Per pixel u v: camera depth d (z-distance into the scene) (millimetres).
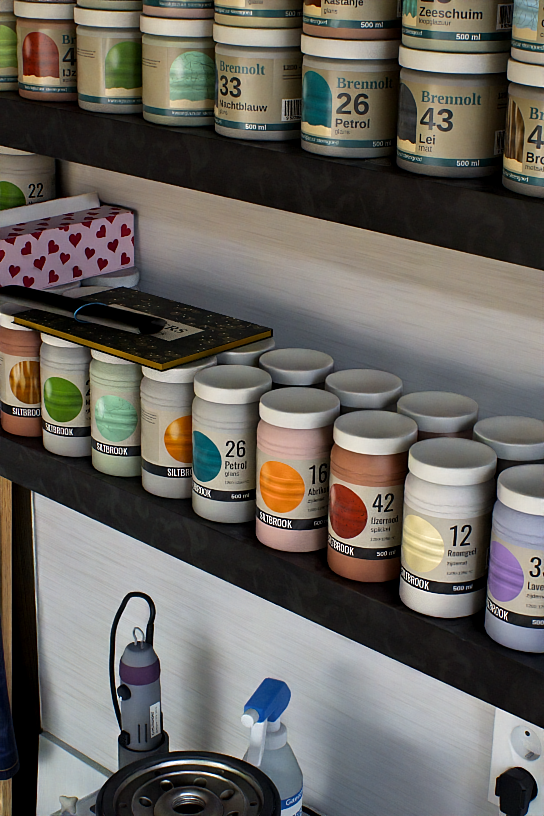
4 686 2121
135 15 1402
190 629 1938
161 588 1961
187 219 1757
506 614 1227
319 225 1612
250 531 1443
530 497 1187
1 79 1553
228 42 1291
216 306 1757
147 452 1508
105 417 1544
